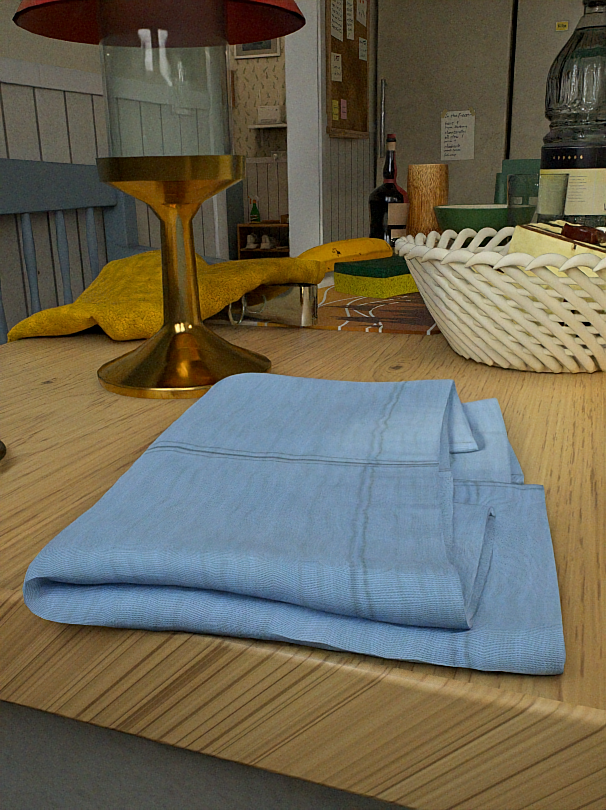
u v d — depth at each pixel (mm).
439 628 190
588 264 392
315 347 531
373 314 630
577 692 179
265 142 6517
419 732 188
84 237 1685
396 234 1175
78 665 223
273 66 6315
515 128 3441
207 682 208
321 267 628
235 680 204
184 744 217
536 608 197
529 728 177
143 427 371
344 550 212
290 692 199
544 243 460
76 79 1605
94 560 201
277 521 235
